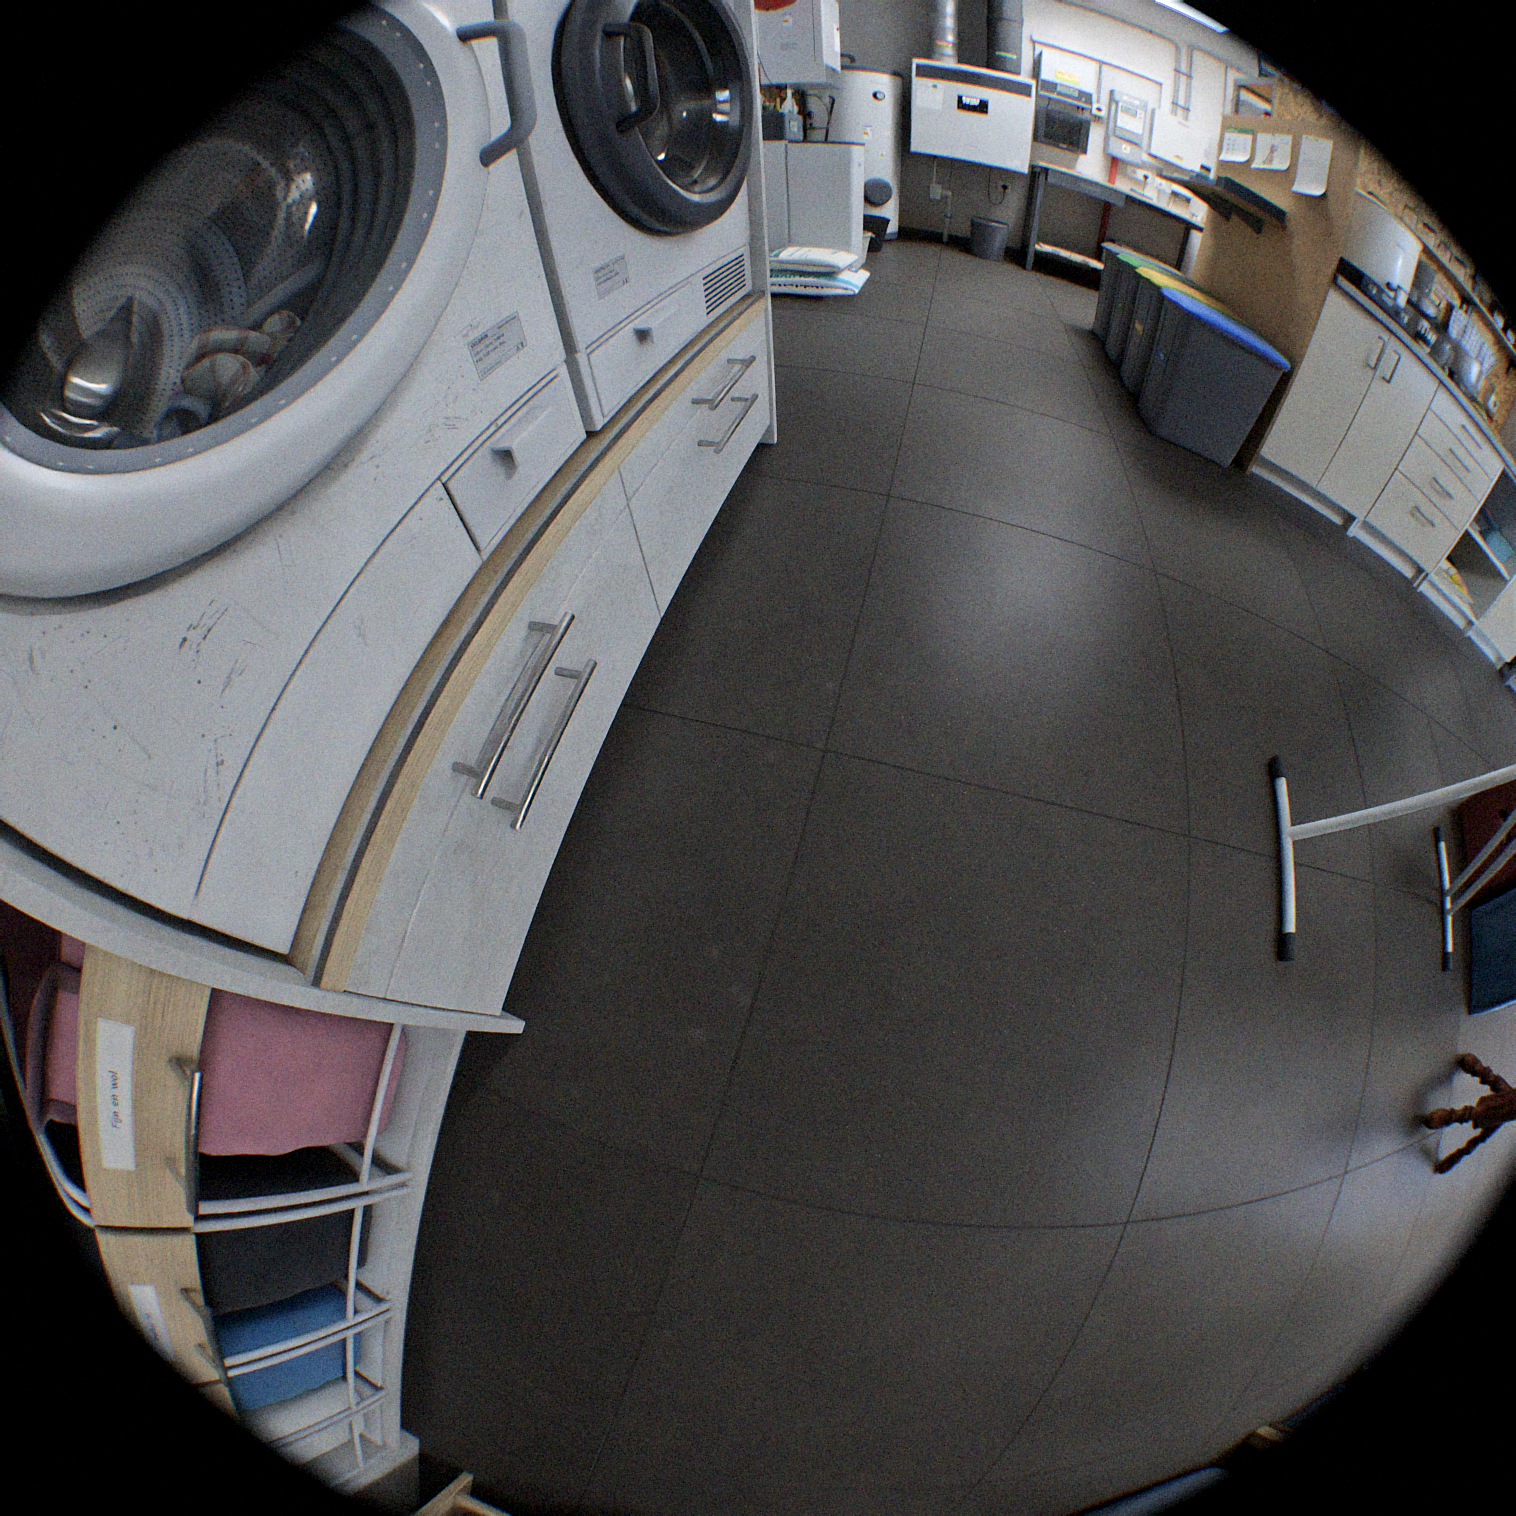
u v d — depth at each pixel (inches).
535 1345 15.61
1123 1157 20.06
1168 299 36.22
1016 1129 21.82
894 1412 13.24
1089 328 68.77
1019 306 71.09
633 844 29.70
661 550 30.65
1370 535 42.69
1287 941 23.26
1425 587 39.97
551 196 11.41
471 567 17.44
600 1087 23.82
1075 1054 23.29
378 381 8.83
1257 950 24.23
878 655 34.61
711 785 31.09
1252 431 43.85
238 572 8.26
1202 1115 20.22
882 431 46.75
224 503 6.22
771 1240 19.91
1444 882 21.87
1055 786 30.17
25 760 2.79
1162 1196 18.30
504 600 18.30
